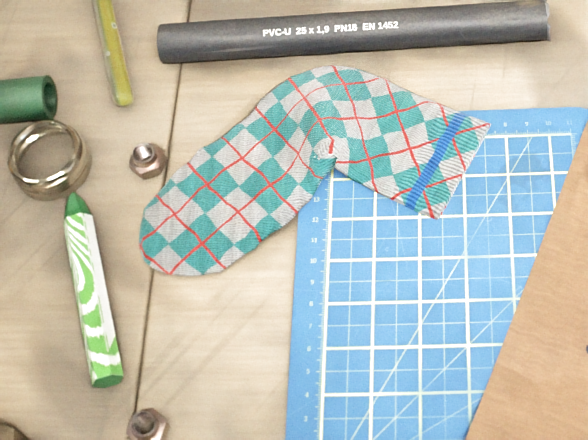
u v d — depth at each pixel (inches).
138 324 22.73
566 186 24.06
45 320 22.83
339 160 24.02
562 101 25.52
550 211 23.81
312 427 21.26
